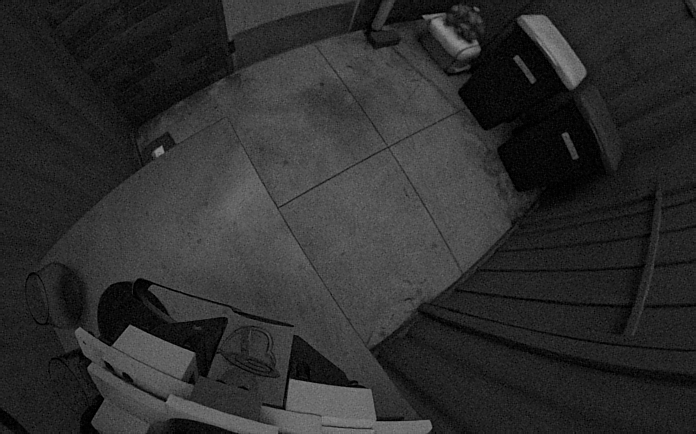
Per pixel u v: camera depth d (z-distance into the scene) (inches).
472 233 61.95
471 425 19.91
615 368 11.85
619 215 29.25
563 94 53.36
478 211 63.38
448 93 67.70
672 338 7.00
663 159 24.86
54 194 14.46
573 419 11.91
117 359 2.97
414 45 68.44
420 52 68.39
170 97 47.63
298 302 12.36
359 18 59.12
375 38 61.97
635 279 17.75
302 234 53.10
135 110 42.54
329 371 5.17
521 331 27.78
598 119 34.35
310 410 3.76
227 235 12.11
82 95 24.02
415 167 61.06
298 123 56.53
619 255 23.61
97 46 22.14
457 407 23.93
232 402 3.07
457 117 66.83
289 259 12.60
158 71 38.37
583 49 38.60
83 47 19.77
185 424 2.48
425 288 57.00
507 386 22.74
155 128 48.99
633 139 37.17
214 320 6.17
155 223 11.31
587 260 29.62
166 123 49.78
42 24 8.90
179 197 11.81
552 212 51.47
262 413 3.38
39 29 8.88
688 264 9.64
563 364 18.57
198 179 12.16
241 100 54.49
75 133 21.13
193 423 2.53
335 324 12.56
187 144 12.26
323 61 60.58
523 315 31.60
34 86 10.91
